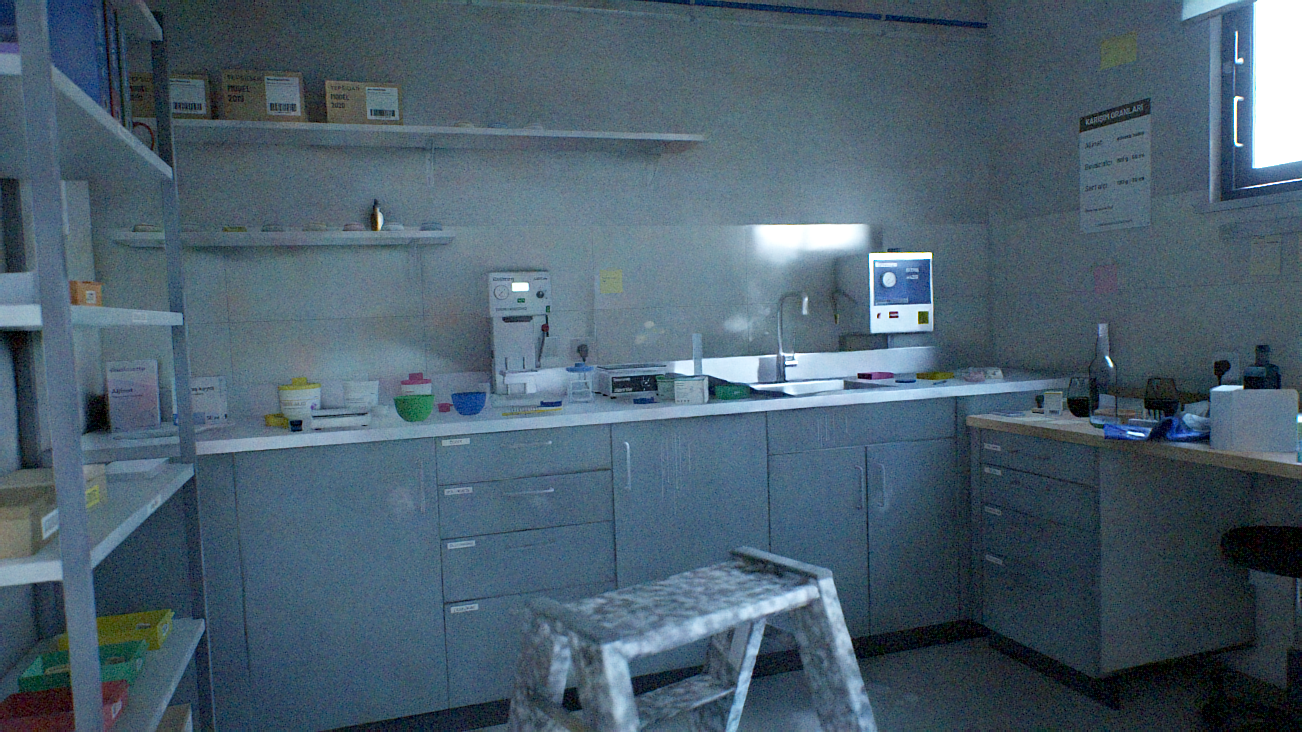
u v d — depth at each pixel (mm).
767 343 3378
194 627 2066
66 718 1502
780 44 3333
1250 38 2629
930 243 3589
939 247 3603
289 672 2301
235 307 2781
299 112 2605
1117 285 3076
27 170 1876
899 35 3454
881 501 2850
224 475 2229
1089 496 2457
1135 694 2595
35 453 2001
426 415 2465
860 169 3469
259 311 2804
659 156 3203
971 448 2920
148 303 2704
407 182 2928
